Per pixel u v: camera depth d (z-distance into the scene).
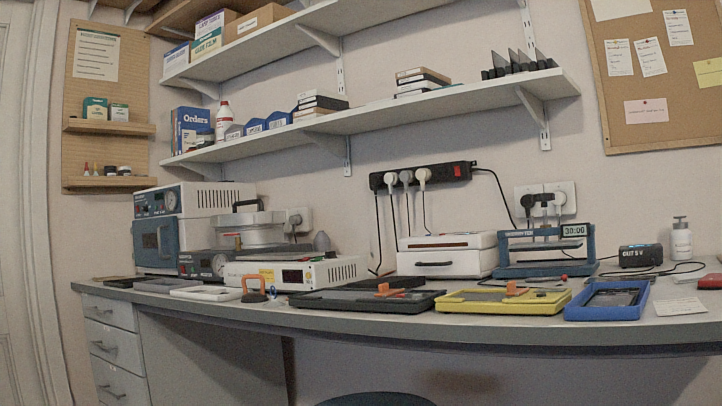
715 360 0.927
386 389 1.547
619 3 1.057
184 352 1.397
